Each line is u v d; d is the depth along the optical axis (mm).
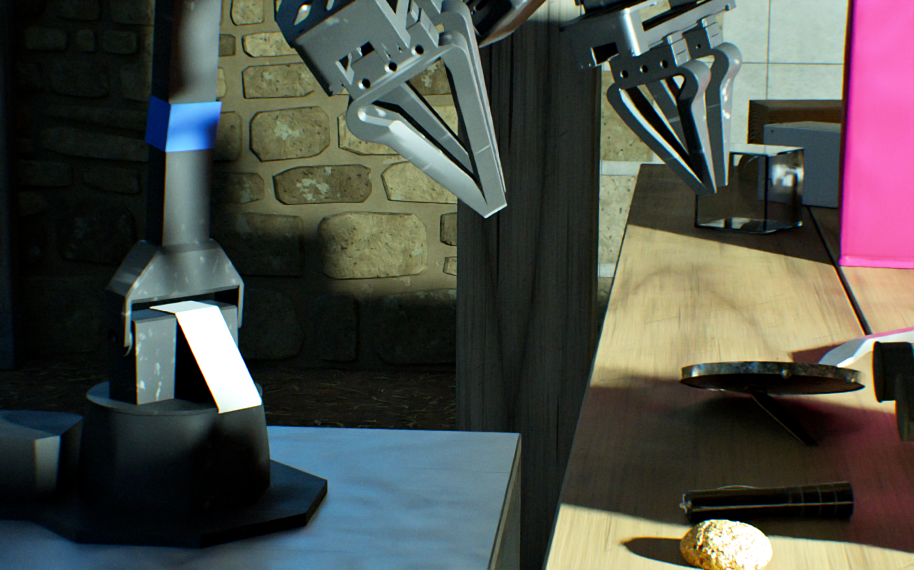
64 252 5020
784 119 2230
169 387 1345
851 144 1623
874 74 1608
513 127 2523
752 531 839
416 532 1318
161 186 1320
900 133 1610
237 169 4947
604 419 1097
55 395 4659
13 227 4923
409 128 743
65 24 4936
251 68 4889
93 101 4962
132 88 4923
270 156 4912
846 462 1008
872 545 867
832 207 2014
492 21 1082
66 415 1415
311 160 4920
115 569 1235
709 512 897
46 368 4979
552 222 2537
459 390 2589
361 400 4652
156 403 1333
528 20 2498
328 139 4897
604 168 4814
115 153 4953
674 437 1058
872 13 1598
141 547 1281
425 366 4974
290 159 4926
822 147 2015
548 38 2499
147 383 1332
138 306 5017
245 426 1341
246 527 1301
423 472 1471
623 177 4806
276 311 4980
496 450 1538
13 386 4774
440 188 4876
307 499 1364
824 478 977
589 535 878
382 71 727
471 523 1340
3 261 4899
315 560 1256
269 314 4982
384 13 676
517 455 1542
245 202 4942
